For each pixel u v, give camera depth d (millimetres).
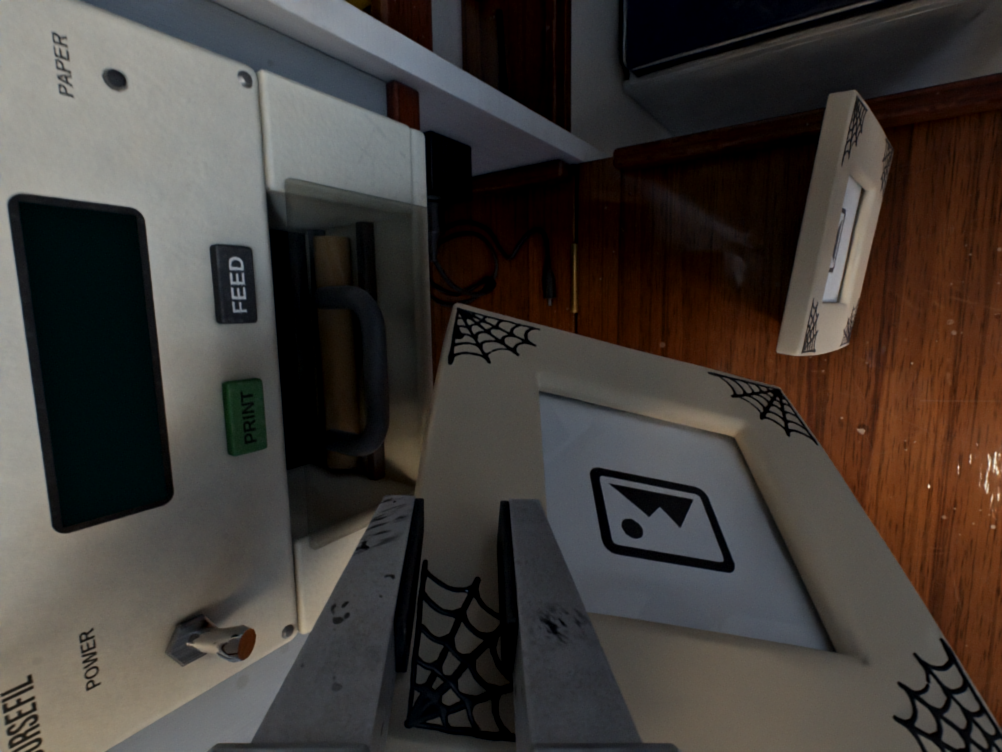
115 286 136
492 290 551
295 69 273
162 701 153
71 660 134
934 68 808
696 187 456
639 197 485
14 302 120
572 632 84
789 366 431
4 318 119
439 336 649
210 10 237
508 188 546
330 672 75
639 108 945
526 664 78
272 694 286
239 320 160
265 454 175
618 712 73
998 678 378
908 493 395
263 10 246
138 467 143
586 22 752
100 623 138
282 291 262
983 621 379
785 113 991
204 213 153
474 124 404
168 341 148
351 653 78
